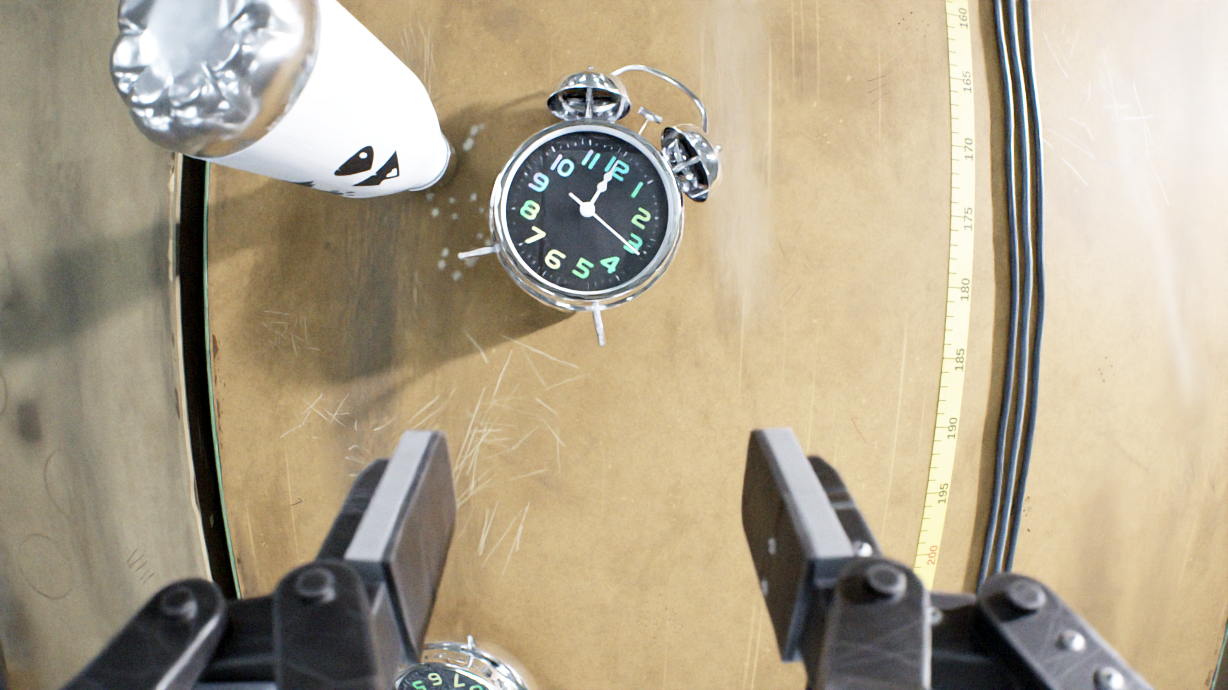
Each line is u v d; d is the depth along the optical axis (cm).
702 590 44.4
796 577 8.6
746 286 41.3
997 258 41.3
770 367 42.1
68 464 42.4
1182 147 40.1
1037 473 43.7
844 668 6.3
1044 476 43.8
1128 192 40.6
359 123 21.5
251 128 16.2
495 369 41.8
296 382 41.7
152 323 40.9
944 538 44.3
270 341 41.3
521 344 41.6
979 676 6.8
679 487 43.2
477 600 44.2
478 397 42.1
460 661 40.4
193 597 6.6
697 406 42.4
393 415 42.1
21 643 44.9
